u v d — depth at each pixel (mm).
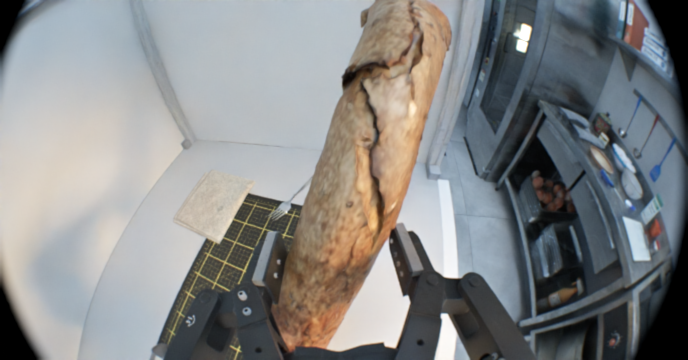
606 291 221
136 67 384
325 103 472
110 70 300
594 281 522
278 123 547
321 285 93
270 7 324
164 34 377
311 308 97
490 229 1241
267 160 574
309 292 96
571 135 626
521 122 1075
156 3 303
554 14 503
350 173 86
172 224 430
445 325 267
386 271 351
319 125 524
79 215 253
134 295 284
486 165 1441
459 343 769
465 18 245
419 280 75
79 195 257
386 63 81
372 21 92
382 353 50
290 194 487
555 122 740
